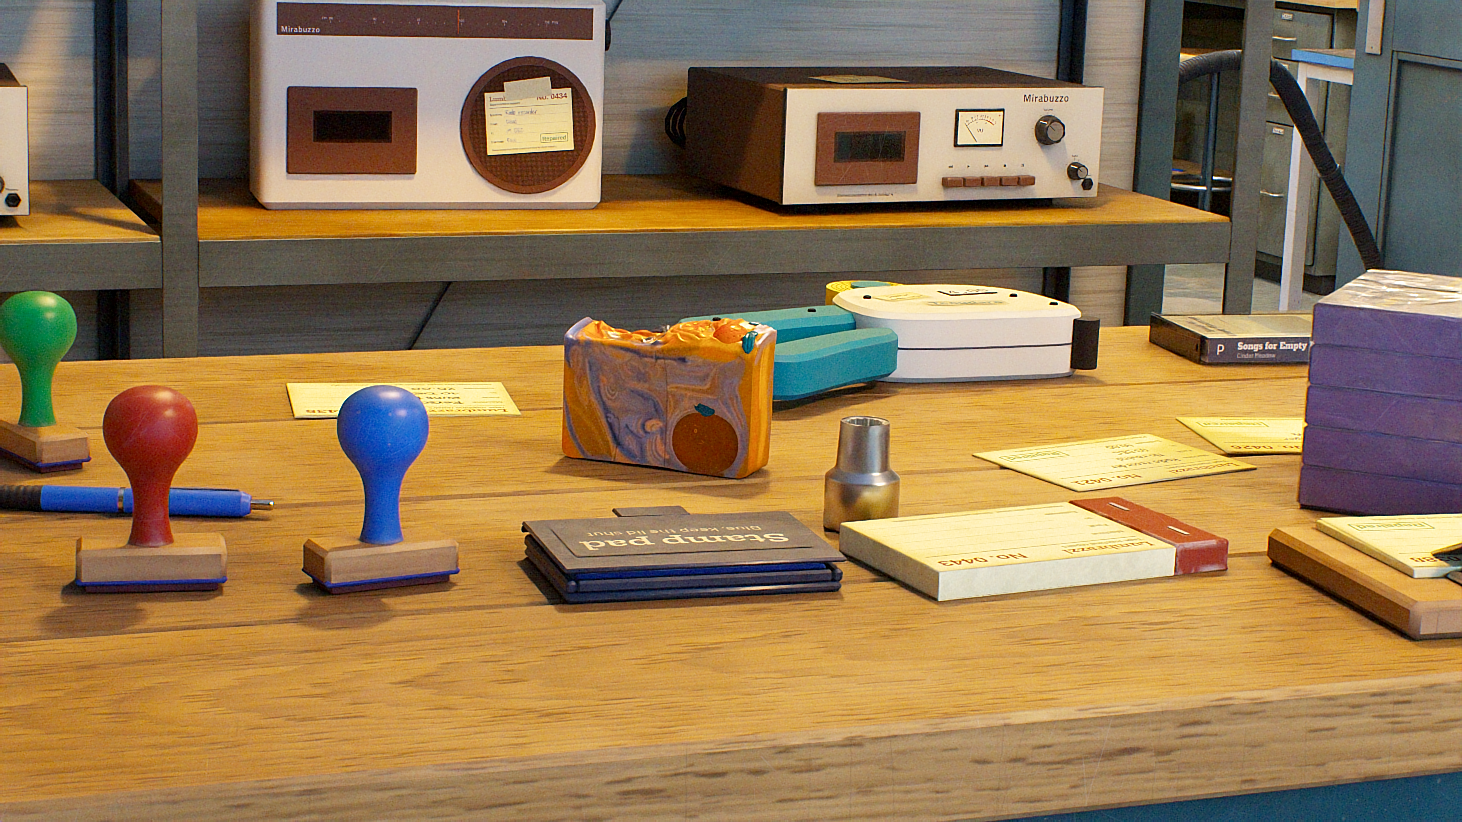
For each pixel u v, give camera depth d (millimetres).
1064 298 3099
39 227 2370
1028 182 2705
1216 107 8340
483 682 865
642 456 1166
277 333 2804
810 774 831
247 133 2750
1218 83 8337
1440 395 1106
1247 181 2727
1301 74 5108
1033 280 3111
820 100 2601
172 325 2364
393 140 2539
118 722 814
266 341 2801
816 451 1211
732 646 914
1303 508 1140
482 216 2540
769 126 2628
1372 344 1115
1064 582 1002
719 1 2904
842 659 904
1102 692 879
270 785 770
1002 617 961
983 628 946
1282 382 1411
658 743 814
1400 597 959
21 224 2383
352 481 1123
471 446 1195
